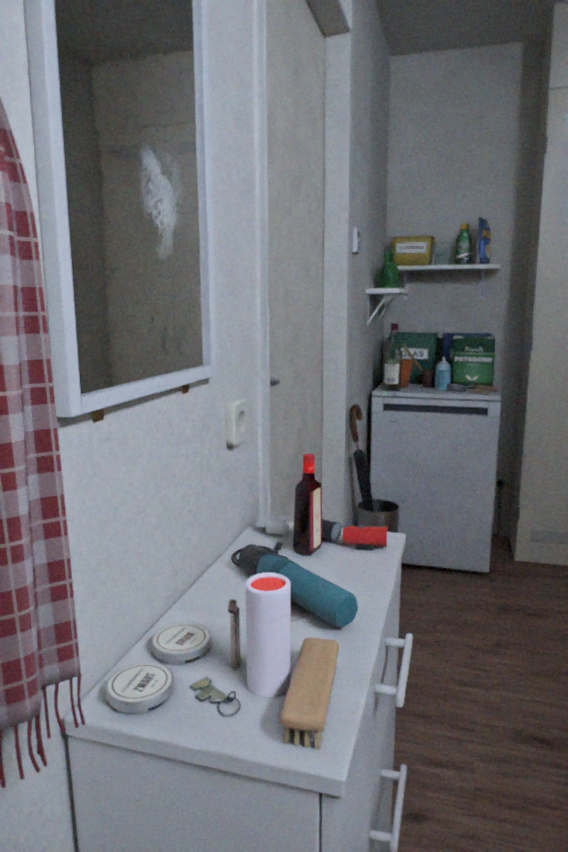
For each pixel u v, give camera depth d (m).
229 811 0.595
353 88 2.045
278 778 0.565
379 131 2.684
